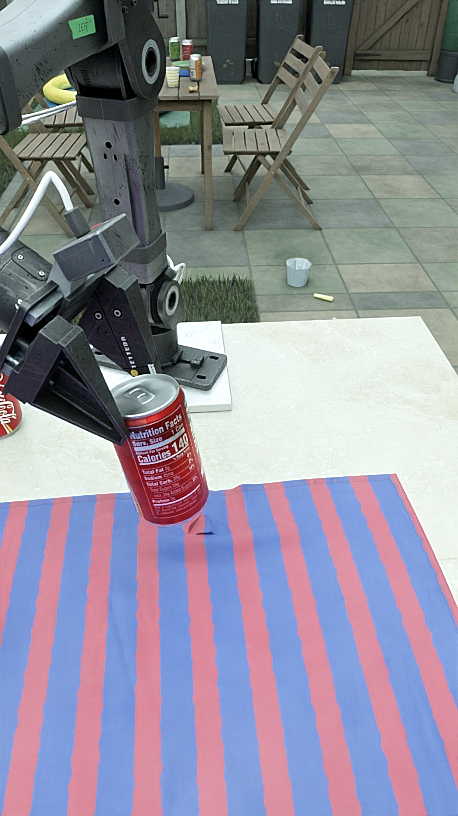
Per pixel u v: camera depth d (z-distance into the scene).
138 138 0.558
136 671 0.486
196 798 0.413
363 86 6.170
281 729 0.451
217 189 3.734
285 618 0.524
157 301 0.684
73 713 0.459
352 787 0.419
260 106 3.680
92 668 0.488
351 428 0.720
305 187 3.719
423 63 6.593
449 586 0.550
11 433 0.708
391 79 6.483
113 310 0.450
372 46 6.451
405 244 3.123
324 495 0.636
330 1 5.649
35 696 0.469
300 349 0.850
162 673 0.485
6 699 0.466
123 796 0.414
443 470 0.666
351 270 2.884
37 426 0.721
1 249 0.368
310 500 0.630
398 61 6.568
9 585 0.548
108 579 0.554
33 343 0.370
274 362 0.825
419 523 0.606
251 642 0.506
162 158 3.423
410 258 2.994
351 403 0.757
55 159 2.927
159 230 0.650
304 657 0.496
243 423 0.726
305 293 2.707
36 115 0.545
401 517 0.613
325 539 0.591
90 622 0.520
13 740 0.442
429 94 5.927
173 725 0.453
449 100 5.737
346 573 0.560
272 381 0.791
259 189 3.081
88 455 0.683
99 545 0.584
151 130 0.577
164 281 0.702
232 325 0.898
